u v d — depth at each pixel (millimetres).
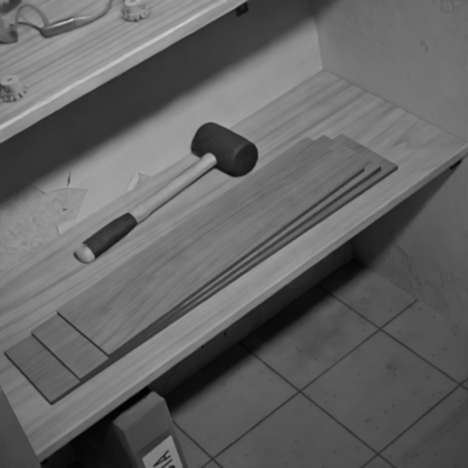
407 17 1629
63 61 1248
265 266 1549
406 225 1959
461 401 1885
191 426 1942
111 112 1638
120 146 1678
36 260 1640
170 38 1265
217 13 1294
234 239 1565
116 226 1625
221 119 1790
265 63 1798
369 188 1634
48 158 1600
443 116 1693
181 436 1929
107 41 1265
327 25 1807
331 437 1874
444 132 1706
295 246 1569
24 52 1277
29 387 1452
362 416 1896
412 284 2060
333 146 1700
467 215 1790
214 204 1631
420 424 1863
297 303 2123
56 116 1577
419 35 1630
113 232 1620
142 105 1670
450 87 1640
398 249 2029
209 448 1899
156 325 1477
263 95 1827
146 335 1473
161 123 1710
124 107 1649
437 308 2035
